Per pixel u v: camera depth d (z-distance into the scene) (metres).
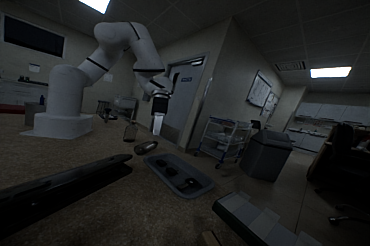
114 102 3.651
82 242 0.129
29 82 2.552
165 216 0.176
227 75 2.053
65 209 0.160
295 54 2.313
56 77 0.342
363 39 1.678
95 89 3.549
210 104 2.039
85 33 3.030
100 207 0.172
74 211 0.160
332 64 2.421
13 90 2.356
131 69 3.944
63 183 0.148
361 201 1.366
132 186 0.223
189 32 2.230
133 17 2.097
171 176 0.273
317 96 4.243
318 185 1.769
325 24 1.553
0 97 2.293
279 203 1.210
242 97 2.631
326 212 1.203
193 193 0.230
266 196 1.285
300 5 1.369
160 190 0.226
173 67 2.738
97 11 2.112
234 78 2.207
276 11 1.496
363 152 1.641
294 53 2.287
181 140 2.147
